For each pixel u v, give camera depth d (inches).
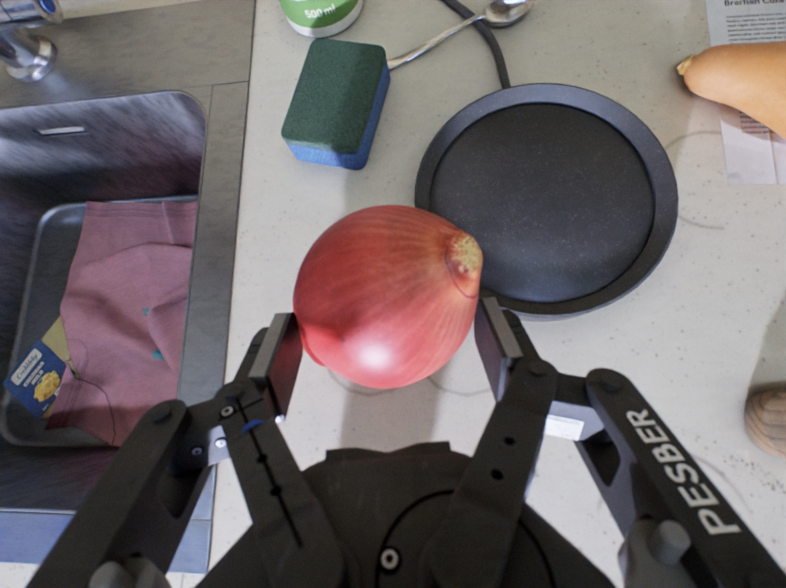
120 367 18.82
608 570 9.07
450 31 12.27
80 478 13.71
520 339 4.97
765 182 10.46
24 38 13.73
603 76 11.73
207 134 13.02
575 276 9.97
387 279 4.44
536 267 10.15
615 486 3.61
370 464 3.39
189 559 10.20
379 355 4.66
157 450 3.61
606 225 10.14
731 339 9.77
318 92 11.41
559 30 12.26
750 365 9.59
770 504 8.94
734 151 10.74
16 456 16.92
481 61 12.38
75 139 16.14
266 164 12.59
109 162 17.80
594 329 10.23
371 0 13.44
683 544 2.66
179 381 11.28
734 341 9.75
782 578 2.46
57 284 20.74
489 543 2.48
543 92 11.03
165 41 14.09
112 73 14.09
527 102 11.21
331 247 4.81
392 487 3.19
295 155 12.12
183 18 14.22
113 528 3.00
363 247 4.59
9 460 16.27
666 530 2.74
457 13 12.88
